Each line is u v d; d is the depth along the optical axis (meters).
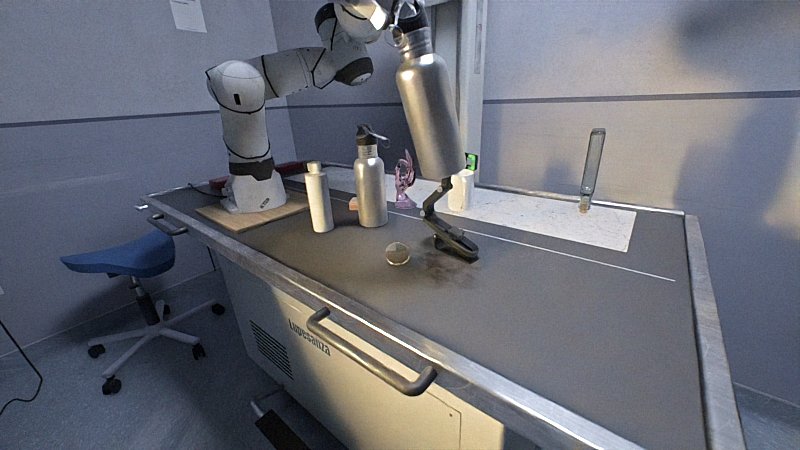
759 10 0.802
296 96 2.092
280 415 1.168
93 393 1.295
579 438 0.279
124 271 1.276
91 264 1.226
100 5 1.397
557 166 1.223
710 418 0.291
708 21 0.861
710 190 0.971
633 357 0.368
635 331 0.406
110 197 1.554
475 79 1.143
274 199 0.906
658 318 0.427
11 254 1.341
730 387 0.318
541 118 1.203
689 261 0.552
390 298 0.496
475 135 1.235
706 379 0.329
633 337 0.397
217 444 1.079
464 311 0.459
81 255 1.267
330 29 0.843
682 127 0.964
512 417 0.318
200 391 1.281
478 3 1.052
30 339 1.437
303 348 0.924
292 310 0.882
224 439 1.094
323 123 2.010
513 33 1.168
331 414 0.957
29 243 1.375
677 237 0.647
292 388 1.110
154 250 1.350
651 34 0.940
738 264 0.987
